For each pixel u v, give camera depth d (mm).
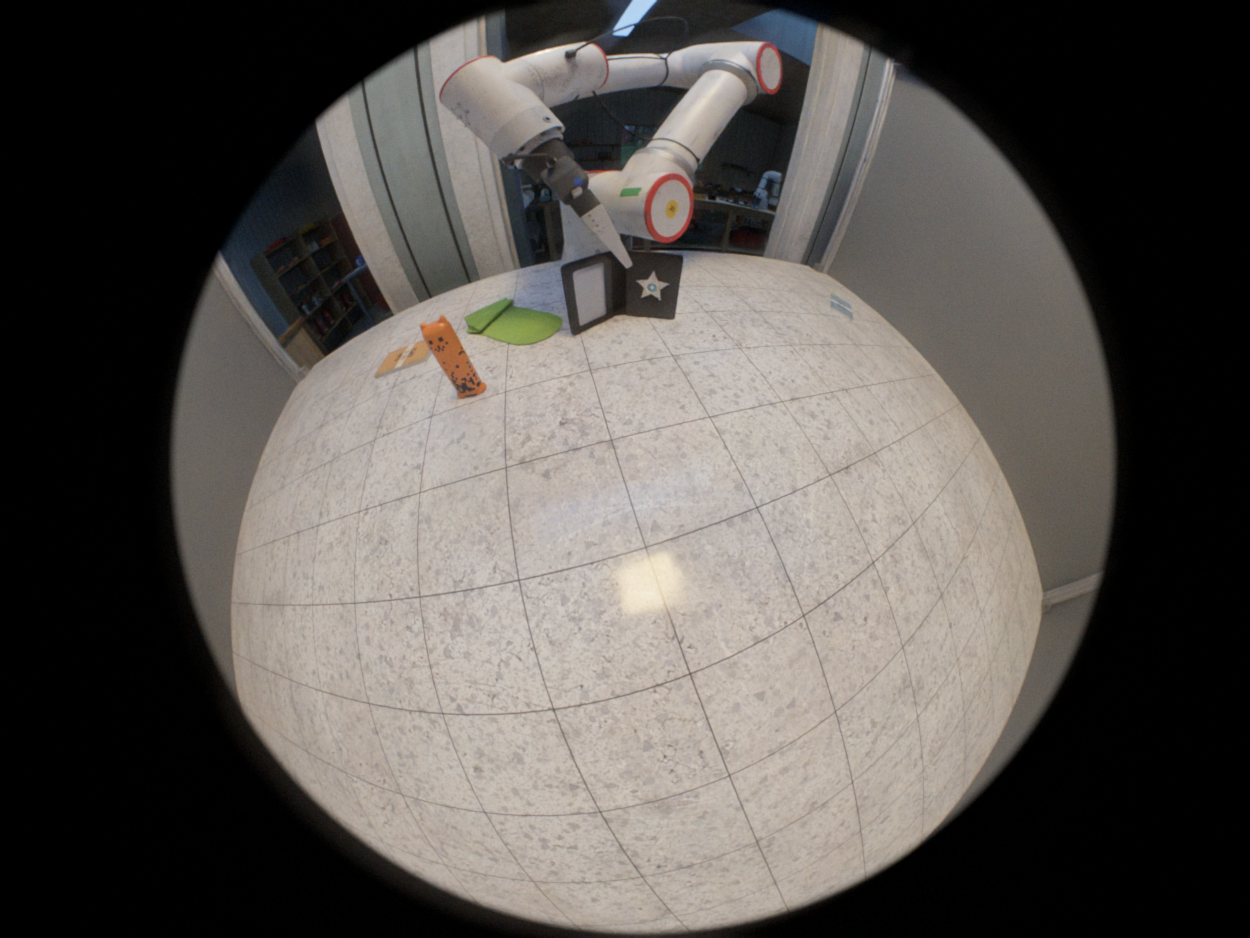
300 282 981
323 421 247
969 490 232
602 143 2542
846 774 80
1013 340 163
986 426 297
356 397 273
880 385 329
